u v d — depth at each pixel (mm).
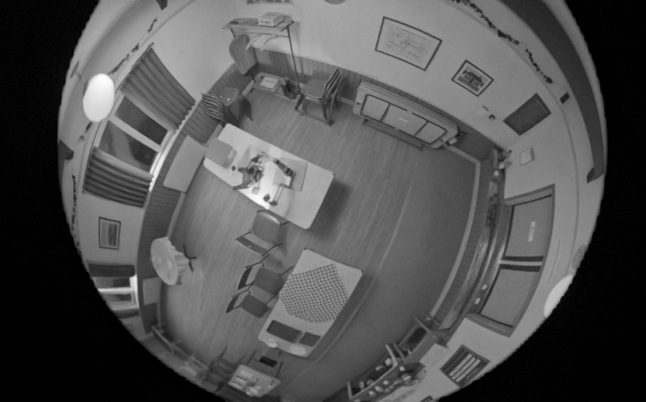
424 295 1945
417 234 2426
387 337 1587
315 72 2905
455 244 2301
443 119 2320
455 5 943
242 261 2176
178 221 2296
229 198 2583
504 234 1506
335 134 3091
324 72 2816
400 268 2204
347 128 3143
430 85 2064
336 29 1932
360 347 1504
